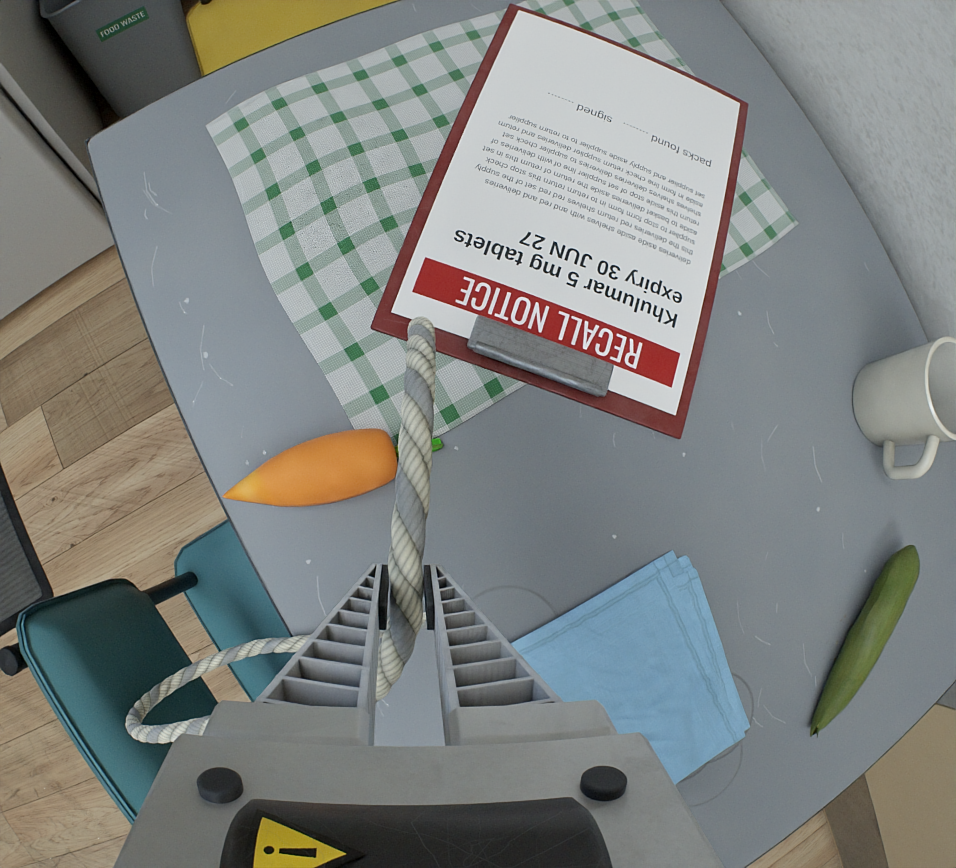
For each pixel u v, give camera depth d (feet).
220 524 2.215
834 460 1.556
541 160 1.488
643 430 1.483
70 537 3.437
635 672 1.413
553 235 1.473
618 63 1.553
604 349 1.465
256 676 2.115
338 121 1.448
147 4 2.752
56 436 3.479
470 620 0.513
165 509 3.551
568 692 1.387
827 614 1.515
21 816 3.128
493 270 1.444
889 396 1.414
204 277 1.372
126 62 3.139
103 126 3.679
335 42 1.471
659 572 1.445
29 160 2.299
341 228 1.424
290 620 1.333
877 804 3.074
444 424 1.415
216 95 1.413
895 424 1.420
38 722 3.257
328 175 1.432
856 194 1.686
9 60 1.856
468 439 1.424
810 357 1.572
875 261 1.646
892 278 1.651
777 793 1.453
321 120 1.442
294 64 1.449
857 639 1.436
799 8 1.439
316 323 1.395
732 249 1.561
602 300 1.475
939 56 1.106
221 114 1.411
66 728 1.028
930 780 2.435
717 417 1.514
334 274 1.412
